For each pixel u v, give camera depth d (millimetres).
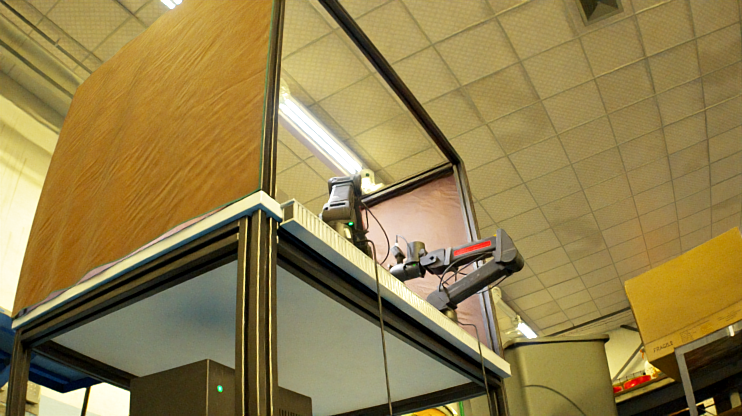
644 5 4315
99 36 4098
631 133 5804
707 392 2565
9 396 1179
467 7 4333
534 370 2066
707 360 2080
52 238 1335
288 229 965
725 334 1712
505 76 5011
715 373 2637
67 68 4296
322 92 5009
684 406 2622
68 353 1403
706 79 5100
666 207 7177
